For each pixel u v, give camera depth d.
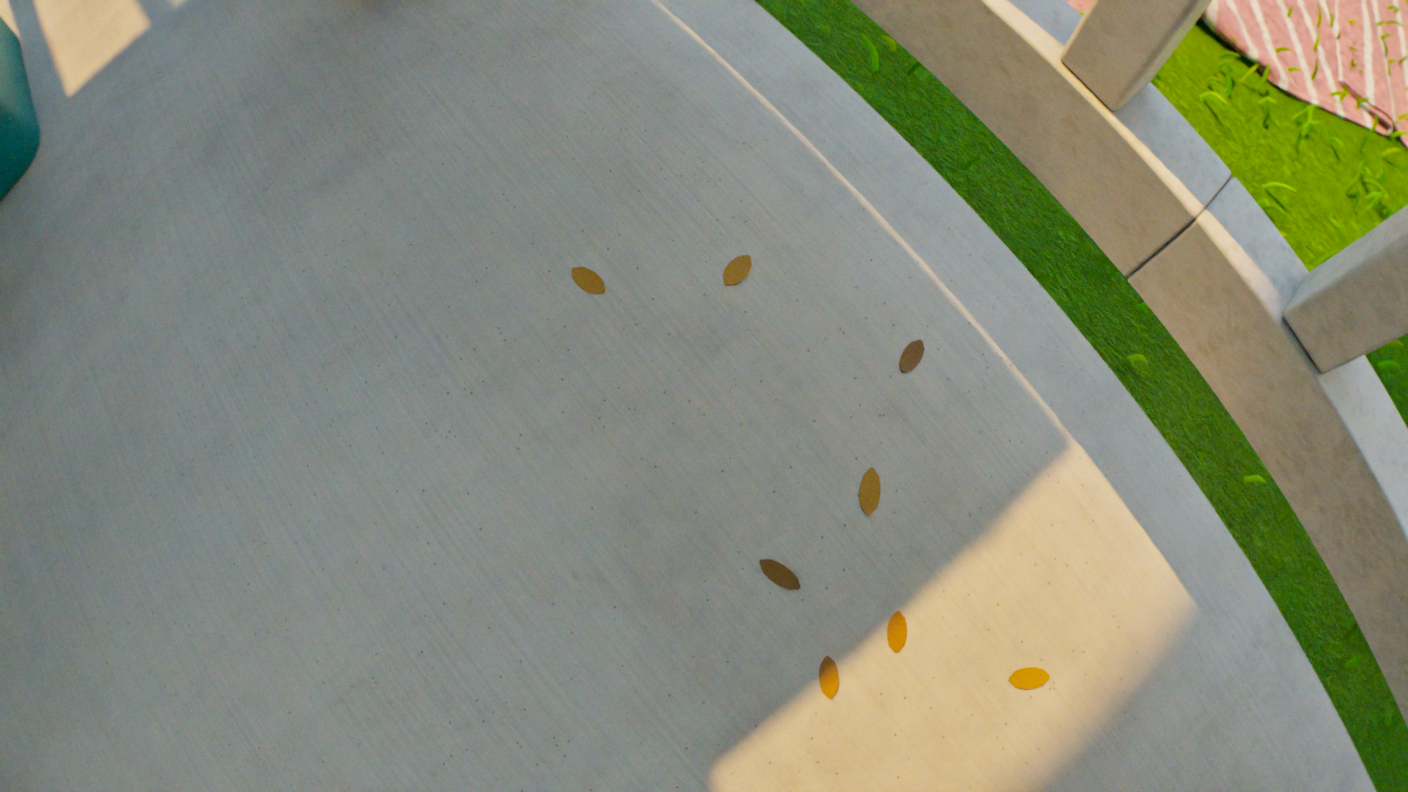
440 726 0.404
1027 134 0.311
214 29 0.540
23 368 0.460
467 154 0.499
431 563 0.429
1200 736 0.395
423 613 0.422
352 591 0.424
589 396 0.456
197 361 0.461
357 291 0.473
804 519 0.437
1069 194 0.312
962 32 0.302
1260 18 0.553
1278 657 0.406
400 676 0.411
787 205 0.489
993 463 0.445
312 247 0.482
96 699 0.397
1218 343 0.280
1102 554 0.429
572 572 0.429
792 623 0.422
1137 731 0.398
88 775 0.381
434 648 0.416
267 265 0.479
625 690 0.412
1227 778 0.385
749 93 0.512
